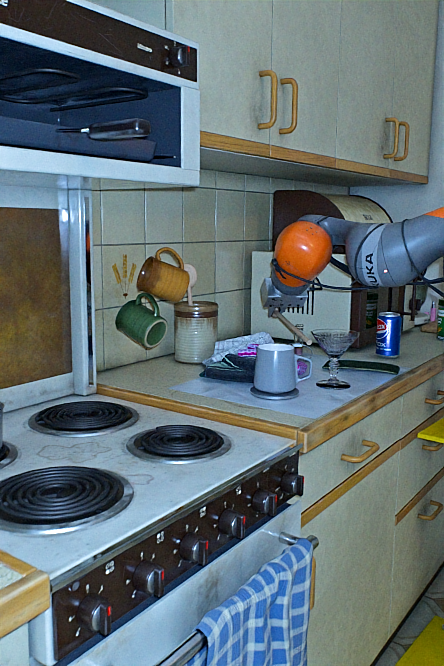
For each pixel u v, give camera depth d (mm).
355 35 1760
